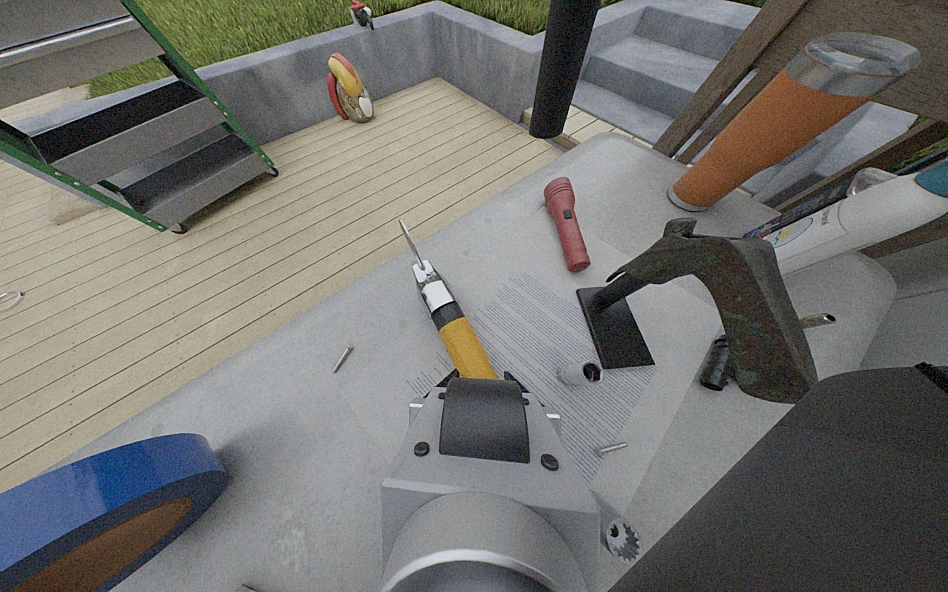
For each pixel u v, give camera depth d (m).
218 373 0.263
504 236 0.335
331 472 0.214
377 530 0.195
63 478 0.131
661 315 0.273
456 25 1.426
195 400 0.247
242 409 0.241
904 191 0.165
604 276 0.300
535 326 0.272
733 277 0.140
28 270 1.064
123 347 0.880
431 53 1.686
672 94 1.260
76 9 0.662
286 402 0.243
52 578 0.147
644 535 0.189
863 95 0.199
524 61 1.223
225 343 0.875
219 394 0.249
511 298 0.289
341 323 0.282
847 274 0.291
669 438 0.218
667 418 0.225
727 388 0.236
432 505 0.059
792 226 0.227
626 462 0.211
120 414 0.773
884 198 0.171
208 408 0.243
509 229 0.341
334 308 0.293
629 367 0.248
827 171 0.711
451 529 0.050
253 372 0.258
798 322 0.124
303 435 0.229
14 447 0.738
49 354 0.876
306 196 1.234
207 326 0.909
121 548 0.169
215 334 0.892
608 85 1.461
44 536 0.115
